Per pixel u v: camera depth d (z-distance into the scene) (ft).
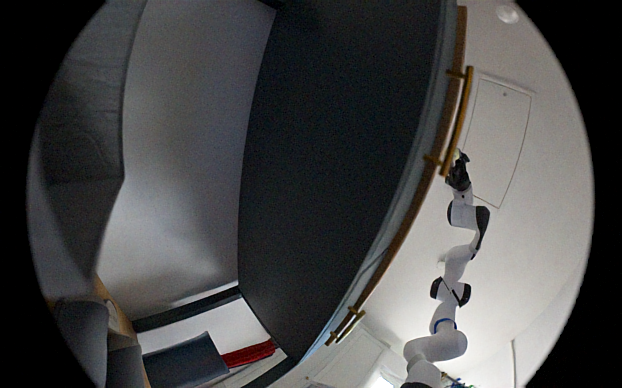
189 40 0.696
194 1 0.541
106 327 0.358
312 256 0.882
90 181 0.444
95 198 0.381
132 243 0.952
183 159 1.073
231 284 1.982
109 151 0.503
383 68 0.499
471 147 3.996
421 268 5.609
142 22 0.415
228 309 2.141
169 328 1.455
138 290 1.066
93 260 0.211
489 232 3.814
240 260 1.659
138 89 0.638
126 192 0.826
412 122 0.476
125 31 0.290
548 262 2.111
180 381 0.891
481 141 3.721
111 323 0.545
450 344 1.103
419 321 5.598
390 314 6.597
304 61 0.749
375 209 0.615
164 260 1.219
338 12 0.552
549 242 2.160
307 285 0.944
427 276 5.436
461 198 1.729
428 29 0.343
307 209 0.865
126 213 0.863
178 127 0.950
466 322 4.150
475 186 4.073
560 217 1.872
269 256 1.202
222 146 1.257
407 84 0.457
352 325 1.032
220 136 1.208
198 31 0.696
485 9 1.936
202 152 1.160
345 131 0.659
